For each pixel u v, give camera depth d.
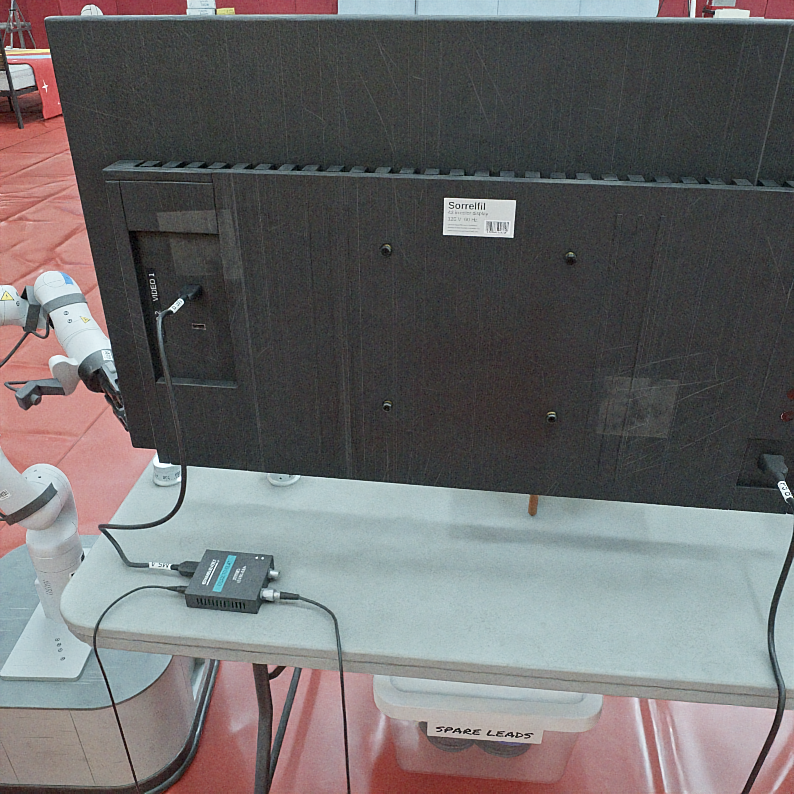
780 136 0.758
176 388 0.963
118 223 0.859
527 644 0.890
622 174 0.799
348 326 0.882
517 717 1.350
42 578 1.423
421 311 0.861
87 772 1.420
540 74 0.761
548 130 0.787
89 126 0.854
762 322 0.810
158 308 0.926
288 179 0.806
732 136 0.764
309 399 0.942
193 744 1.561
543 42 0.746
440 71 0.773
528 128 0.789
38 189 5.543
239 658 0.918
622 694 0.872
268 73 0.798
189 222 0.847
